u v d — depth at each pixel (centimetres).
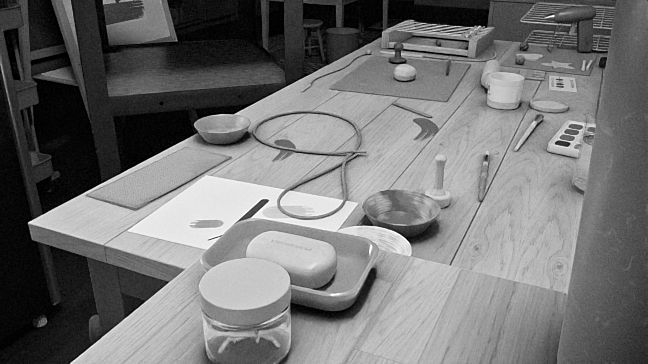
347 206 83.2
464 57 166.4
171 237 75.3
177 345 38.9
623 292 29.5
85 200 84.8
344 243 47.8
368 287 44.9
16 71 263.5
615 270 29.6
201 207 82.8
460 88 137.8
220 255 46.6
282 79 171.5
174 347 38.7
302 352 38.3
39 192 256.7
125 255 72.7
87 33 143.6
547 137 108.7
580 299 32.8
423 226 74.0
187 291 44.4
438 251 72.5
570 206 83.6
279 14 682.7
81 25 142.5
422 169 95.2
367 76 146.1
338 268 46.5
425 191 87.8
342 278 45.3
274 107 124.3
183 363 37.4
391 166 96.2
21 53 251.4
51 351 164.9
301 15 158.1
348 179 91.6
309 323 41.0
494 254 71.9
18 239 160.0
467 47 178.3
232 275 37.0
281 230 49.4
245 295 35.1
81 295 188.8
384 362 37.5
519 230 77.3
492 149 103.2
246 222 49.8
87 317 178.7
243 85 165.6
